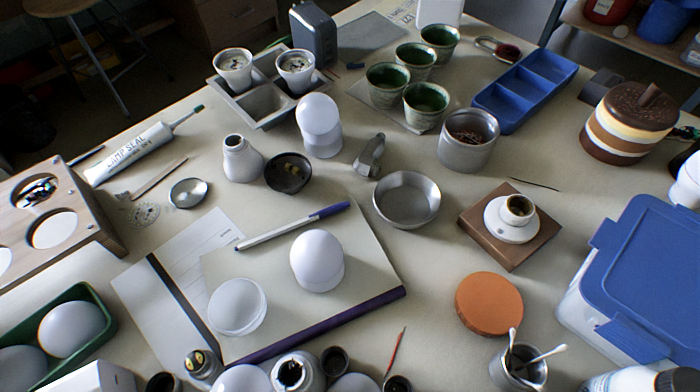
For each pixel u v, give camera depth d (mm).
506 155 520
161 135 534
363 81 617
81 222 403
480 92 552
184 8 1745
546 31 1692
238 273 420
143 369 375
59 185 433
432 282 418
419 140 541
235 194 496
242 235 459
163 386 362
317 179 506
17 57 1778
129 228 471
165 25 1923
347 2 2205
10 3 1613
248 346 375
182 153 541
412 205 473
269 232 440
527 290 410
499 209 432
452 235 451
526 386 319
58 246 387
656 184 485
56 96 1793
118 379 342
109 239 416
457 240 447
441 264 430
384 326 392
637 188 482
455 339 383
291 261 376
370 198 486
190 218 476
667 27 1528
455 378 362
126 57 1957
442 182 497
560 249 437
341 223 454
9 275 370
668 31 1539
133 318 405
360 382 333
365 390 327
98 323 385
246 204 486
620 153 485
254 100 563
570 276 418
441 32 625
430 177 502
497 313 382
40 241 464
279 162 493
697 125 542
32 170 448
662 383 256
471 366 368
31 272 374
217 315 376
